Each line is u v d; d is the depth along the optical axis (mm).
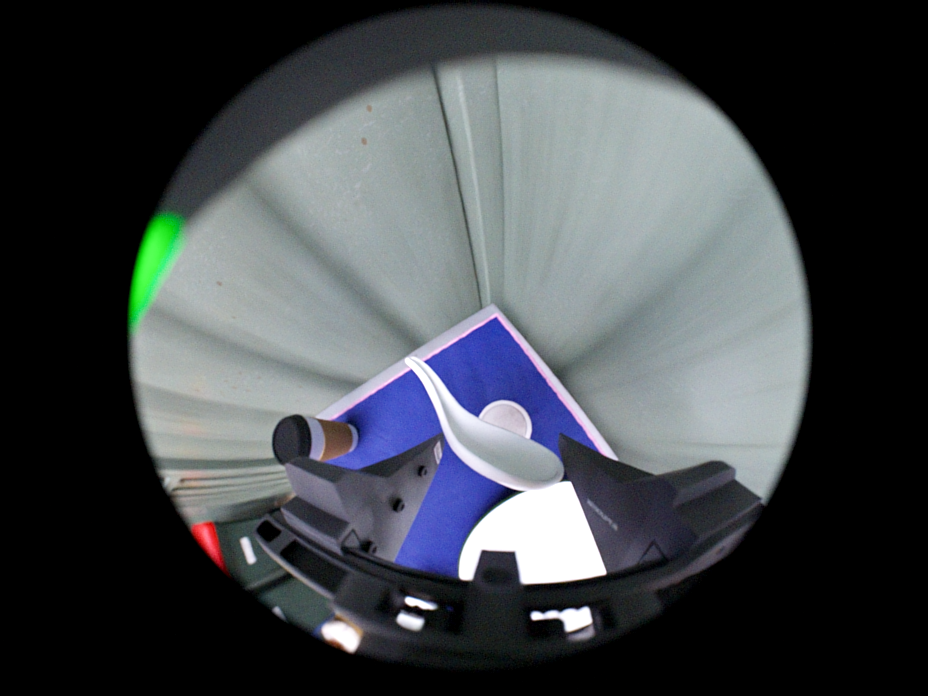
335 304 201
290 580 405
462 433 123
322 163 91
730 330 53
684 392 97
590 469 63
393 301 281
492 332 273
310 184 108
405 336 369
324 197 123
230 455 249
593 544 129
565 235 136
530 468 96
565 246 144
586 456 68
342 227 157
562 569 122
